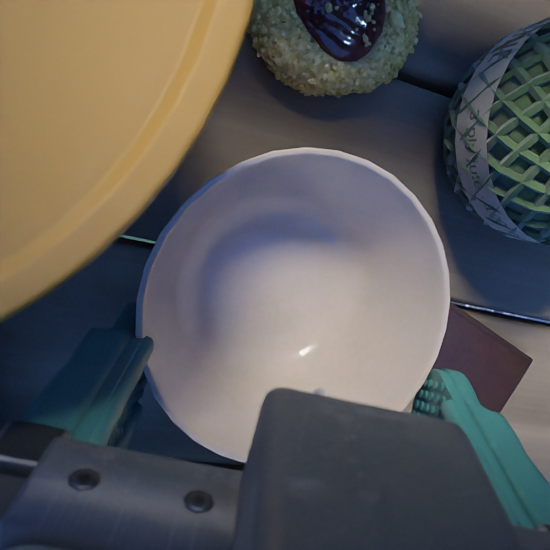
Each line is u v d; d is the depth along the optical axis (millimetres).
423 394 177
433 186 220
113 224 75
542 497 121
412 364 180
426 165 217
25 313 183
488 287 239
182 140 75
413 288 182
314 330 206
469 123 186
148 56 74
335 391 190
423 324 180
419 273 179
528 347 253
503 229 199
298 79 182
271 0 171
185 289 184
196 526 79
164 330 164
